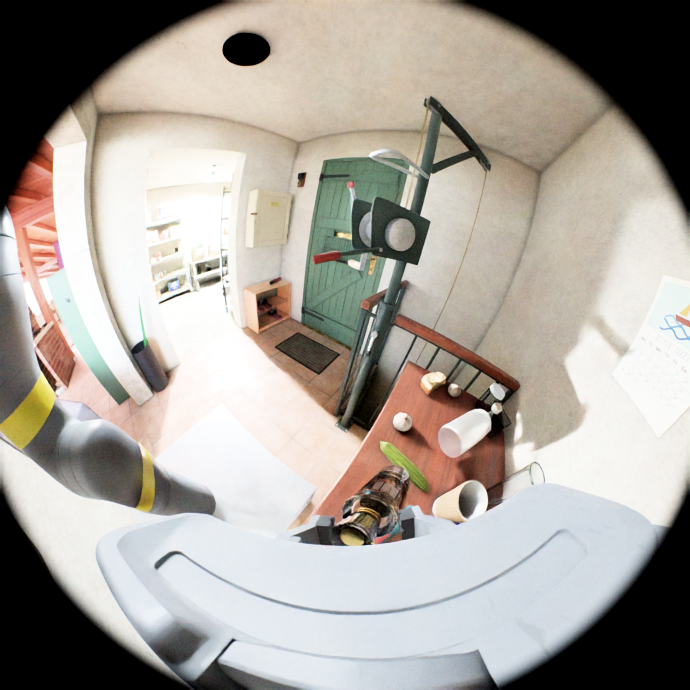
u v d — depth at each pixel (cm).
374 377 205.9
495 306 102.0
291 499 27.9
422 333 67.1
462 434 32.7
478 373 61.0
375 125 58.0
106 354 42.4
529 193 38.5
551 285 37.7
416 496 30.6
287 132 70.9
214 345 163.5
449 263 109.2
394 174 88.4
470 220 82.0
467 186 67.0
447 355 145.4
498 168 42.0
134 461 6.8
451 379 152.9
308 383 154.0
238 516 21.0
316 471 96.2
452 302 122.6
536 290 51.2
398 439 43.5
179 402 101.2
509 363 66.0
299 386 149.3
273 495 27.6
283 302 209.2
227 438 34.8
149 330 87.5
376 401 223.5
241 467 30.4
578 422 13.5
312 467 97.9
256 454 34.2
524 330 58.9
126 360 61.6
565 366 25.2
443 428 38.1
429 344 151.0
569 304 25.7
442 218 93.3
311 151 99.6
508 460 35.5
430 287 127.3
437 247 108.0
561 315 30.6
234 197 102.7
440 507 24.8
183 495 12.9
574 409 16.6
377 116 45.3
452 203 82.1
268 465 33.0
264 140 69.4
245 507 23.3
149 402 86.2
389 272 139.9
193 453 27.8
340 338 206.1
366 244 52.6
